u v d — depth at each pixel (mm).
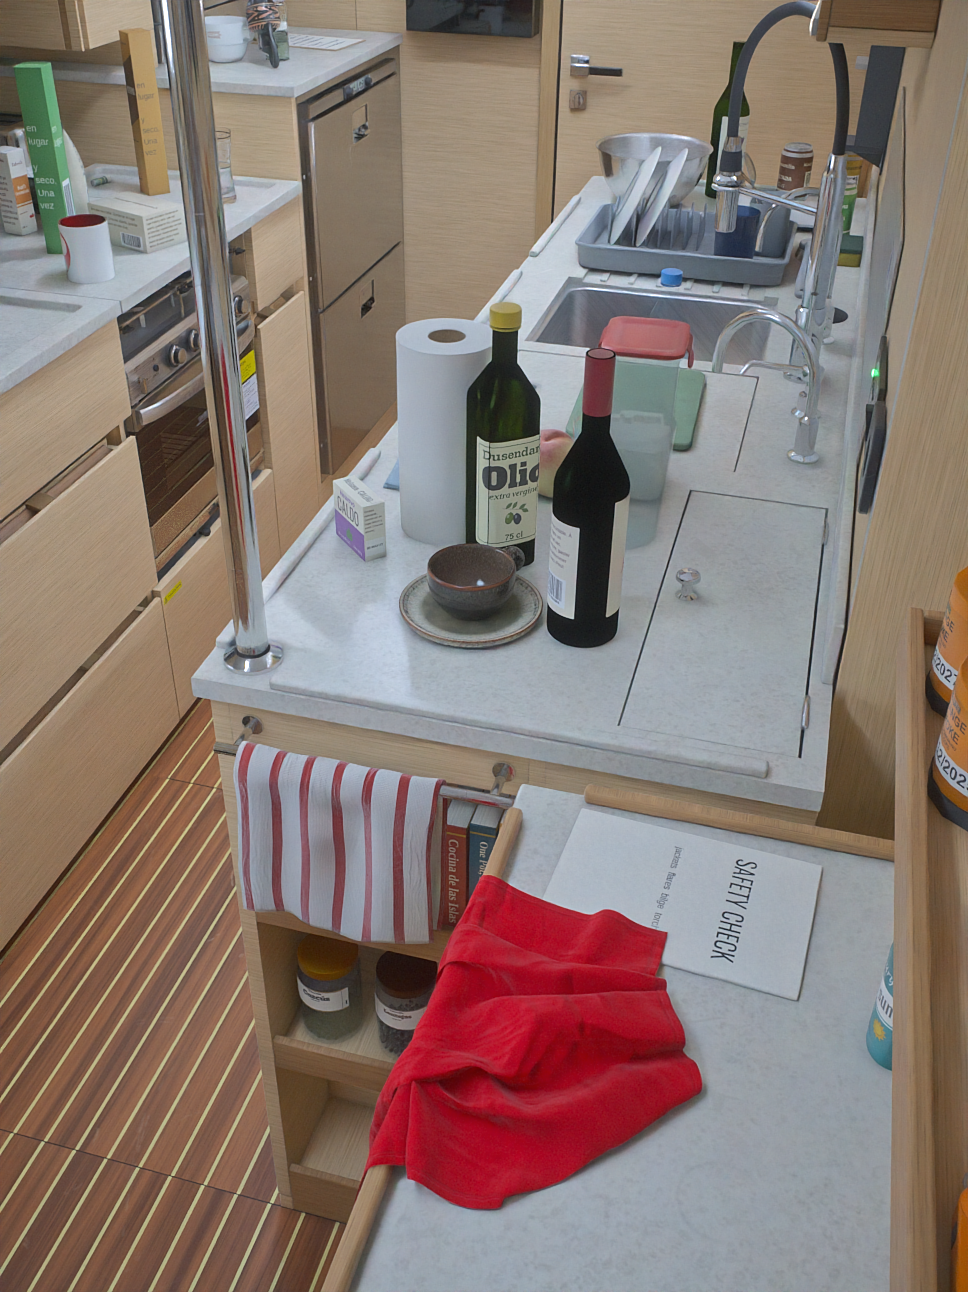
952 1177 571
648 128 3157
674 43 3035
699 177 2567
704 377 1849
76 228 2126
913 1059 594
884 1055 886
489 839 1290
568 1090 867
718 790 1138
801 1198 812
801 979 956
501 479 1337
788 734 1175
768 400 1808
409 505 1446
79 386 2057
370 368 3342
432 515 1434
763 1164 831
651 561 1431
